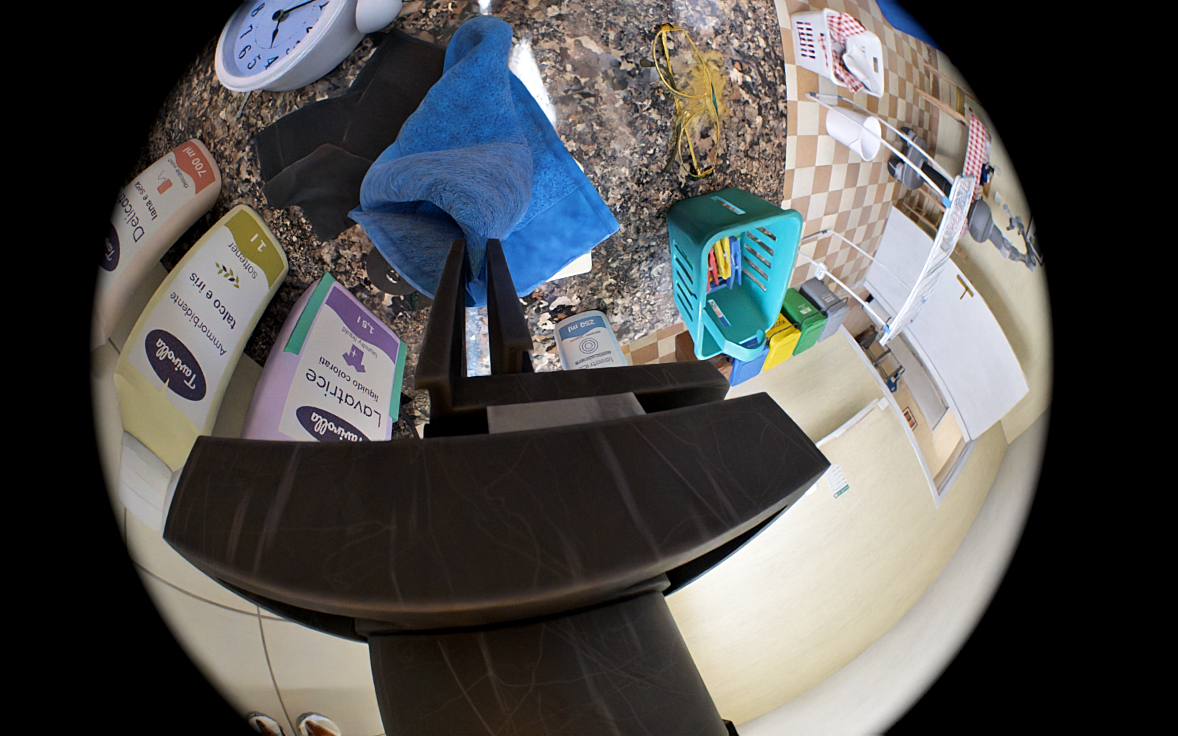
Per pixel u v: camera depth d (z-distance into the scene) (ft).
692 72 0.494
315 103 0.323
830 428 5.049
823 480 4.550
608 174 0.722
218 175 0.261
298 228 0.546
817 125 2.768
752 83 0.505
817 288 5.737
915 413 7.876
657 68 0.449
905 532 2.810
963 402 2.874
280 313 0.704
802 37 1.401
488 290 0.288
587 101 0.549
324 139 0.408
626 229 0.877
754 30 0.351
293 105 0.292
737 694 2.571
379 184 0.374
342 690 0.302
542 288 0.984
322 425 0.518
